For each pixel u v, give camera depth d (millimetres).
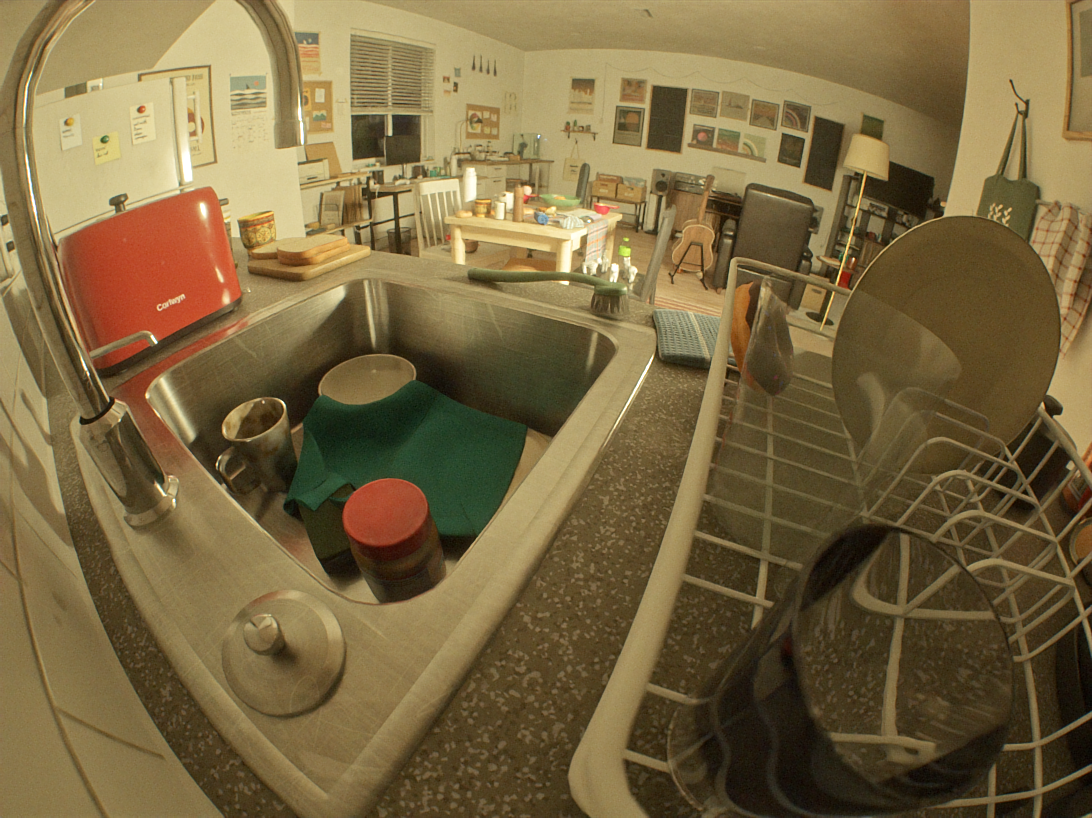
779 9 2025
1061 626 102
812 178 4181
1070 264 307
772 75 3738
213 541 188
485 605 182
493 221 1827
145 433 255
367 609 174
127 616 133
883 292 197
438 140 4285
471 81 4316
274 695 122
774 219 2749
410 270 615
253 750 101
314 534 357
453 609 180
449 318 547
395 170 3887
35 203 84
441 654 159
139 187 780
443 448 511
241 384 440
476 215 1927
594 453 279
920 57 1667
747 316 276
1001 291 150
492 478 476
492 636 171
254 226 708
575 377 497
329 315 550
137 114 660
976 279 160
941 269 172
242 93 1688
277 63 182
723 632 172
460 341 556
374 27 2777
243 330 428
